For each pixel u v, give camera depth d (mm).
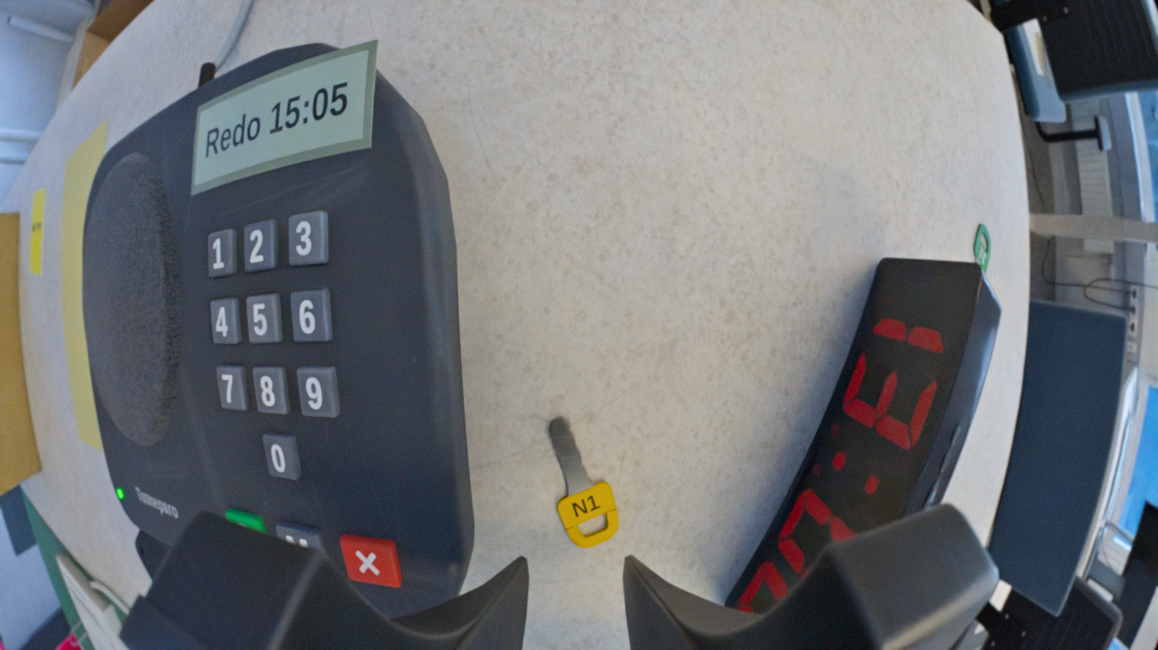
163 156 103
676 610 71
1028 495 288
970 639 585
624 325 153
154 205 100
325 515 122
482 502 159
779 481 164
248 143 106
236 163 106
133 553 160
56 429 145
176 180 105
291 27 132
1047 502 244
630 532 163
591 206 148
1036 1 252
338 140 108
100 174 99
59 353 138
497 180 145
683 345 155
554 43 140
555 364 154
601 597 167
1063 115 410
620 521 162
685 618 65
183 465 119
